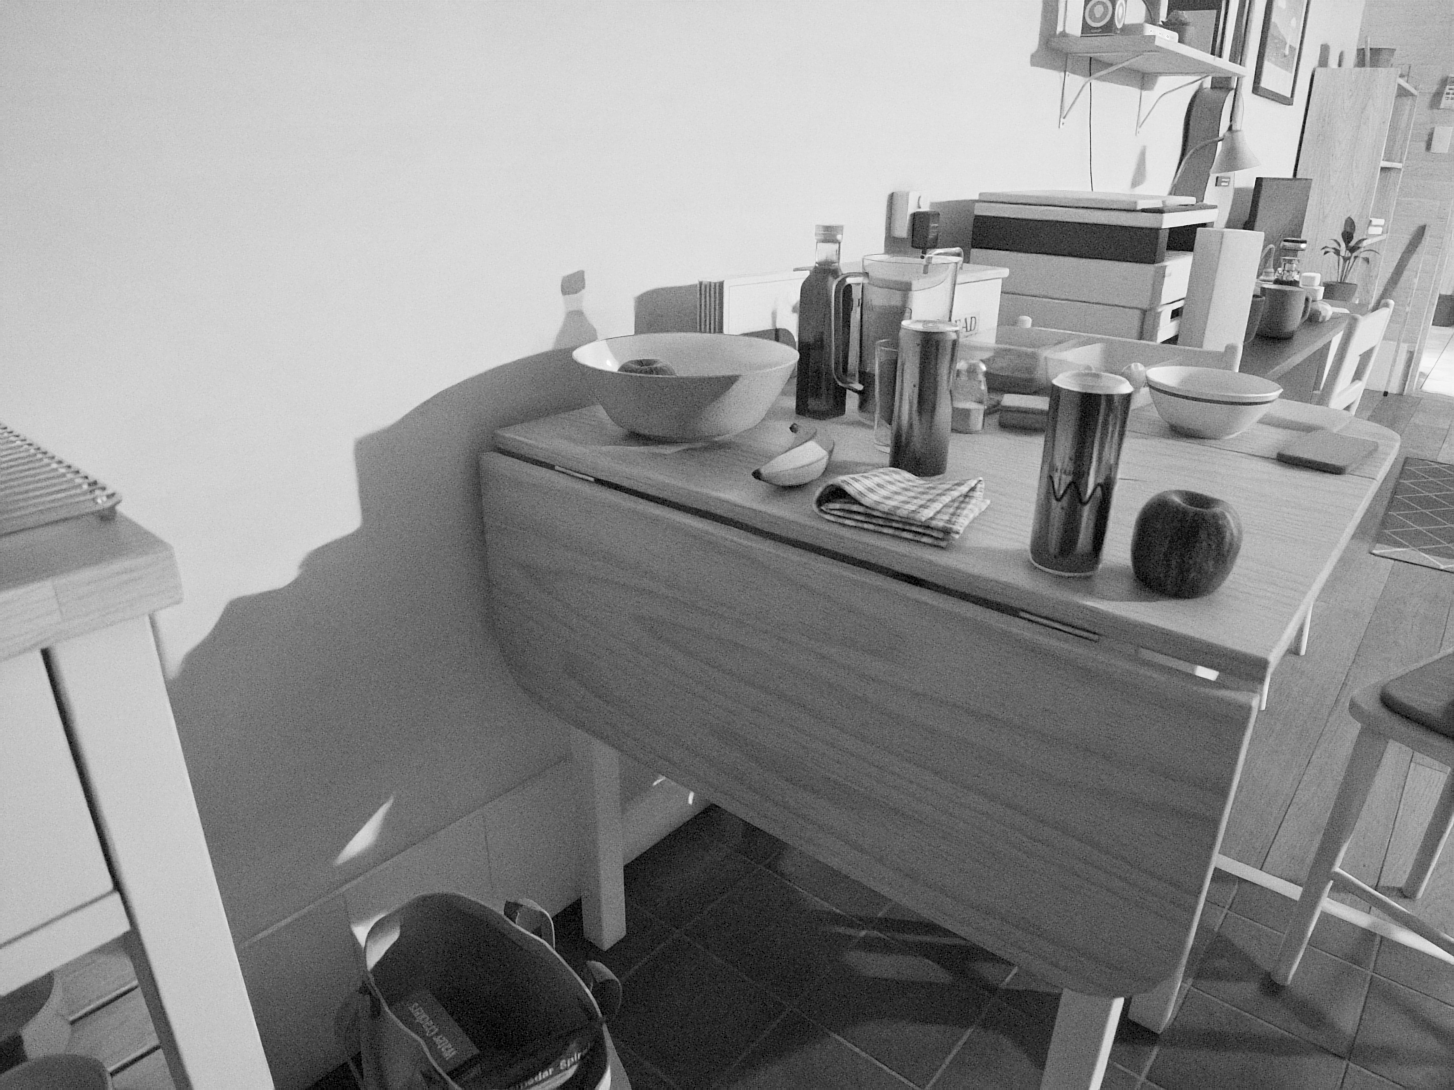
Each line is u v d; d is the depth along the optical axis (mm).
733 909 1420
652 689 984
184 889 489
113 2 707
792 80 1340
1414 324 4573
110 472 798
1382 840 1558
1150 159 2534
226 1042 531
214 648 910
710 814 1627
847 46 1415
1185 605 675
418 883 1178
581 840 1288
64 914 449
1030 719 703
